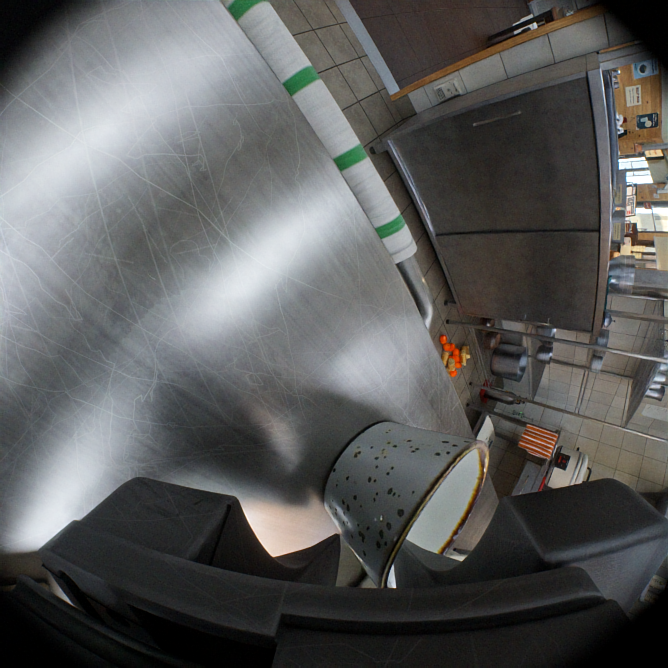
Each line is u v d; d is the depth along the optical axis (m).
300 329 0.098
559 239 0.875
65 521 0.055
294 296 0.095
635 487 1.378
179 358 0.074
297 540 0.115
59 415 0.054
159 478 0.073
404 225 0.159
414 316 0.139
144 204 0.061
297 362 0.100
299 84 0.106
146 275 0.065
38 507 0.050
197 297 0.075
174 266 0.069
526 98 0.602
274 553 0.108
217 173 0.071
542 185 0.786
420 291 0.190
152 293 0.067
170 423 0.074
